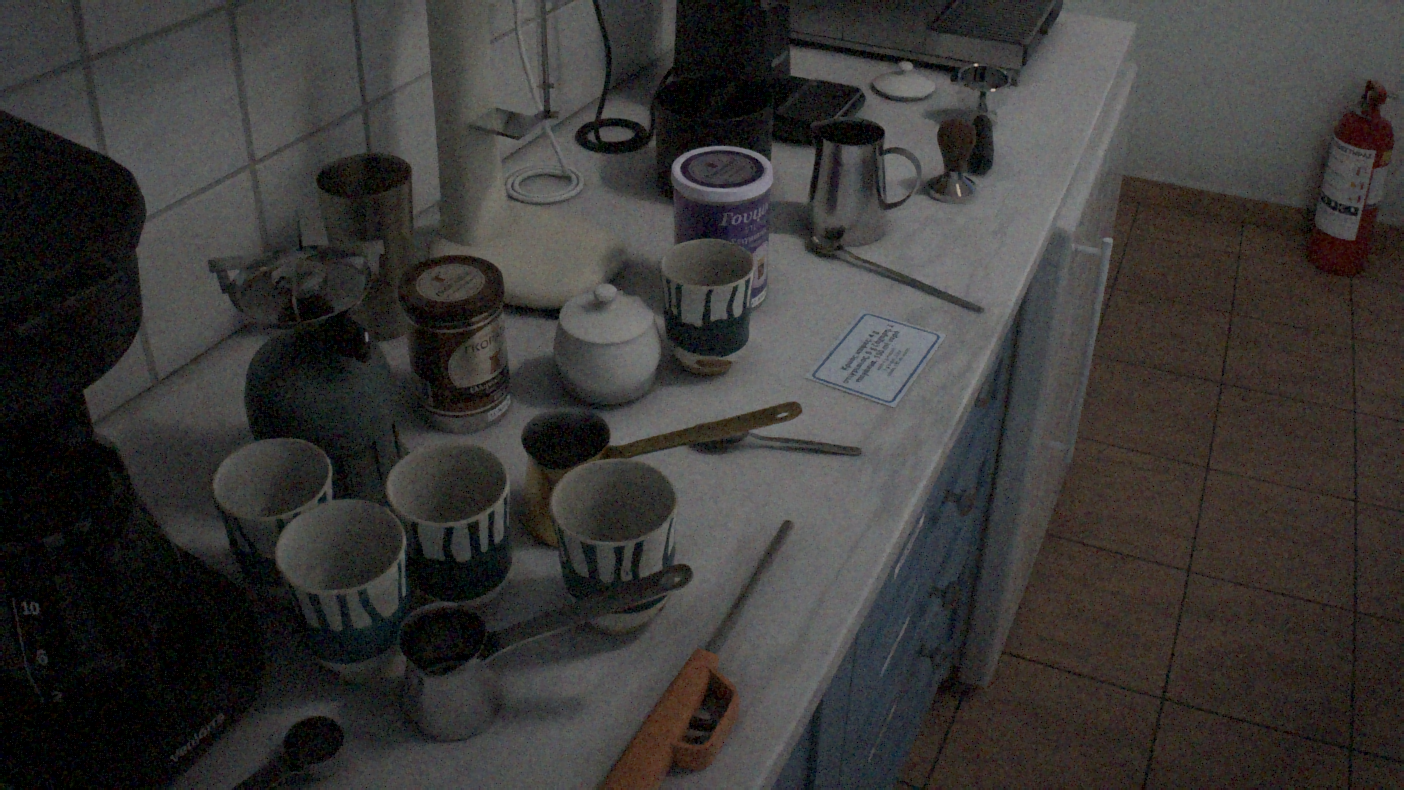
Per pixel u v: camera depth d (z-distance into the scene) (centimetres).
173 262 91.7
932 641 134.2
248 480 70.7
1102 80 156.8
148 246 89.1
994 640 151.0
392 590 61.7
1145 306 259.6
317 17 103.9
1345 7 268.7
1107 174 156.9
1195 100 294.6
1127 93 167.7
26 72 77.0
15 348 45.7
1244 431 213.6
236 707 59.1
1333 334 243.2
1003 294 106.4
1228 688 154.4
